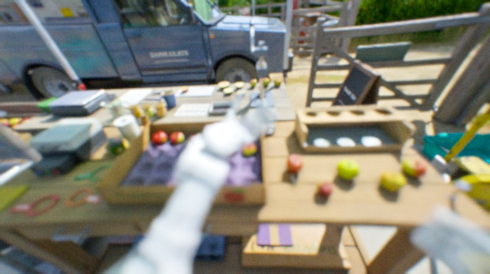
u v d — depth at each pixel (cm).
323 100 243.2
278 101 127.7
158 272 32.9
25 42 278.9
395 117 82.1
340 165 70.6
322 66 217.6
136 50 276.7
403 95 229.4
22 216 69.5
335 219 59.7
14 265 99.9
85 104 127.1
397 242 81.1
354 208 62.3
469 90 208.8
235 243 121.4
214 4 390.2
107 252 121.7
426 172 67.5
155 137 91.3
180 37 262.8
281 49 266.7
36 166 81.4
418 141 211.4
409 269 84.8
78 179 81.1
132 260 37.0
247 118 59.3
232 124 49.1
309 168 77.5
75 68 297.3
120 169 74.7
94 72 299.9
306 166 78.5
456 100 219.6
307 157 82.7
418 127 231.5
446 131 222.5
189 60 281.5
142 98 146.5
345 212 61.3
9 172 100.2
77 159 89.4
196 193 38.1
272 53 270.7
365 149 82.9
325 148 83.6
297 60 493.5
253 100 128.3
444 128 227.0
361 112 88.8
